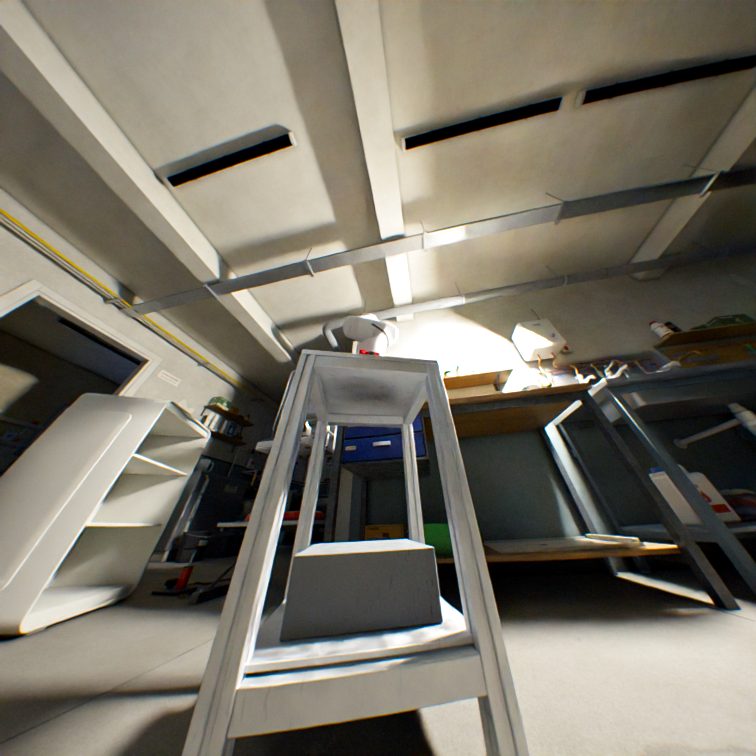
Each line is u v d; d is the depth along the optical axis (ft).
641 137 5.027
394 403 2.484
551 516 4.078
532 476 4.546
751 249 6.189
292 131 4.810
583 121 4.810
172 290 7.947
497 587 3.142
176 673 1.461
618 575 3.286
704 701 1.033
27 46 3.263
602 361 5.745
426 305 7.505
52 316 8.576
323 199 5.911
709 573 2.073
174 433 4.351
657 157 5.332
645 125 4.856
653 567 3.397
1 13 2.984
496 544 3.557
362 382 2.090
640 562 3.341
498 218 5.641
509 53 4.029
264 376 12.823
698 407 3.547
